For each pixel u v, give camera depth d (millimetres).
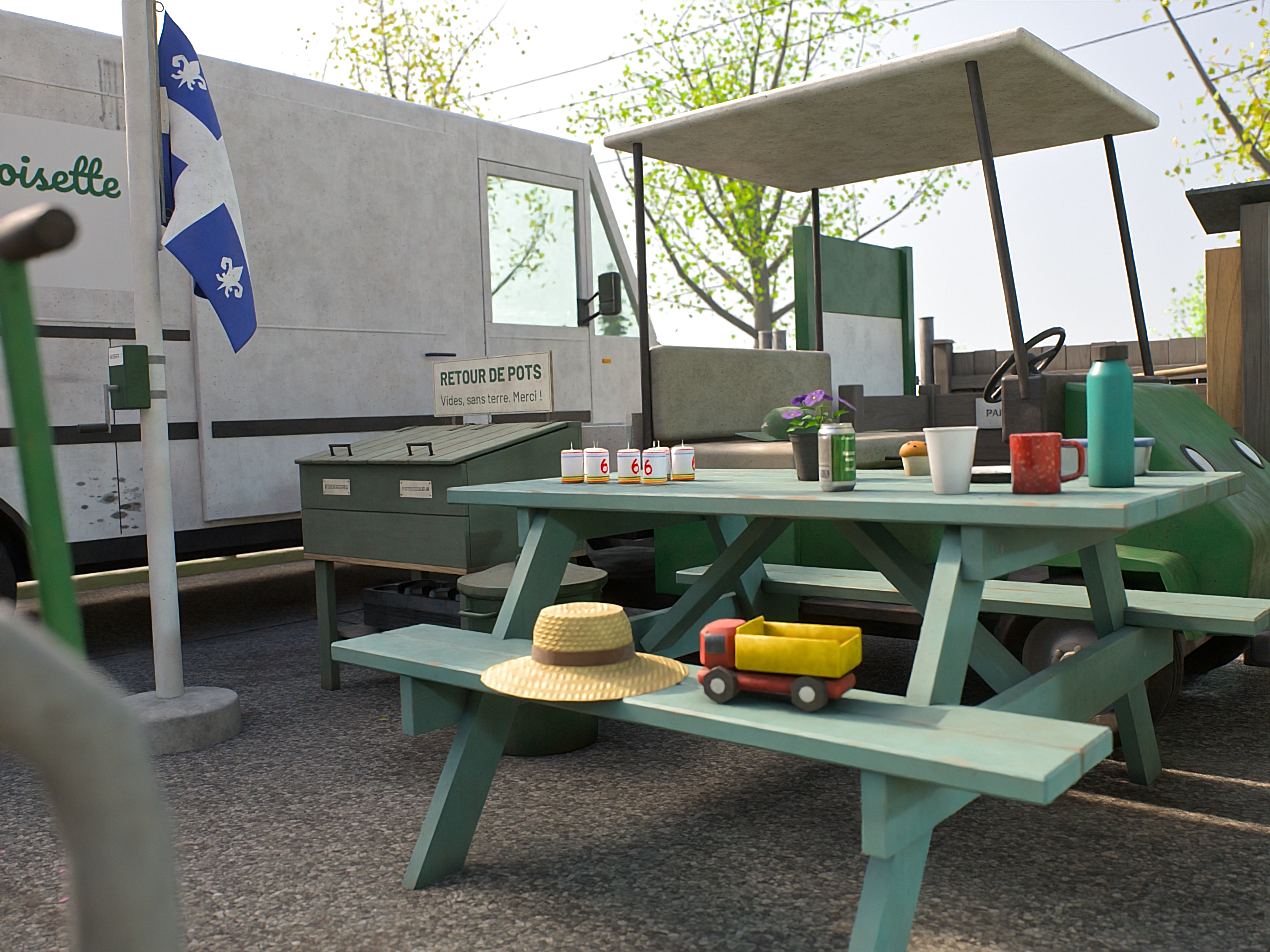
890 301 6257
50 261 4049
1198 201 3594
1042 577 3546
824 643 1606
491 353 5706
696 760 2816
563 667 1844
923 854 1634
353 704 3501
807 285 5529
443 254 5406
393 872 2171
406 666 2116
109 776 411
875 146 3743
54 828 2465
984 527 1697
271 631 4811
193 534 4483
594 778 2703
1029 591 2611
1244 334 3511
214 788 2716
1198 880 1991
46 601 778
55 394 4069
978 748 1428
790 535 3275
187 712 3068
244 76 4637
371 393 5091
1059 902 1930
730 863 2161
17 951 1871
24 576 4453
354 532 3486
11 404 764
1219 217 3661
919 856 1624
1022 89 3108
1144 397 2982
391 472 3340
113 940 416
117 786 413
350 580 6322
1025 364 2796
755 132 3503
